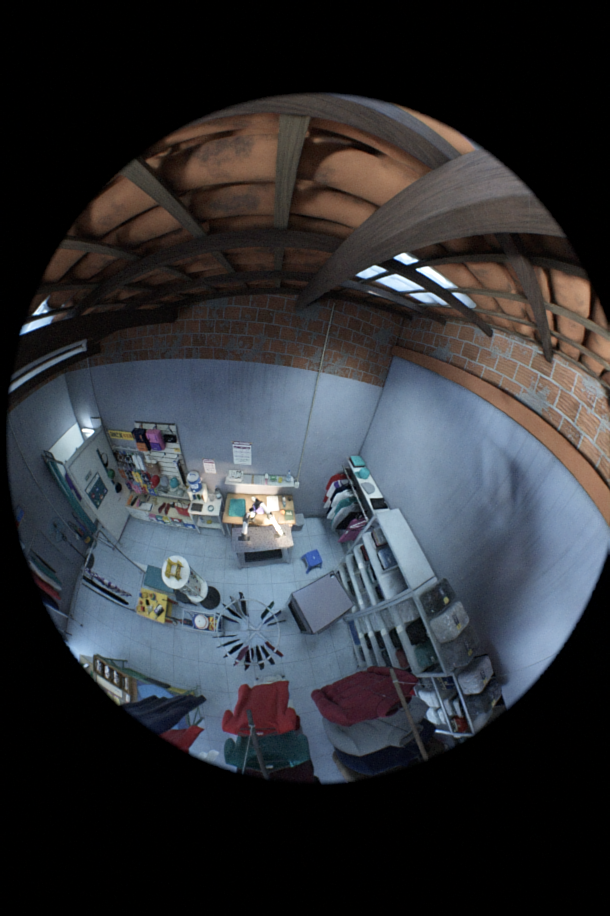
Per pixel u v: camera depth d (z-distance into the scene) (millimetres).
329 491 2915
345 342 1989
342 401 2432
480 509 952
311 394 2271
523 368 591
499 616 413
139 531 2055
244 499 2764
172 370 1597
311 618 1422
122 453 1736
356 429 2759
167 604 1331
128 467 1999
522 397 633
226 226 339
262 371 1957
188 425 2031
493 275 271
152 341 1313
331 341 1950
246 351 1781
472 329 1002
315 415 2454
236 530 2315
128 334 1107
